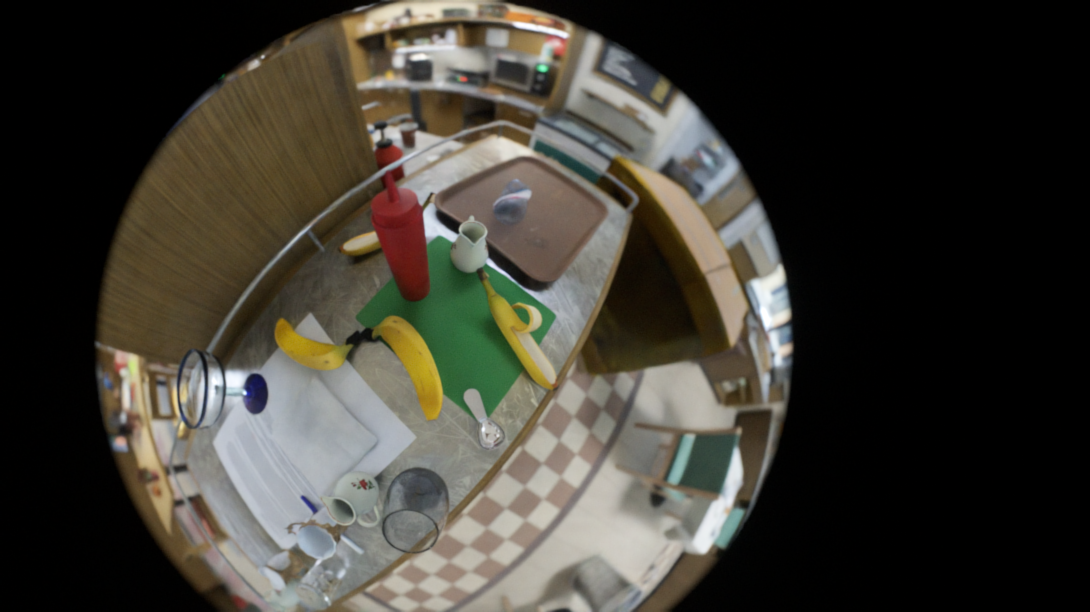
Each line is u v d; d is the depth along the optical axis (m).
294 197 0.256
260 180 0.182
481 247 0.272
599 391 1.264
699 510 0.406
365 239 0.326
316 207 0.309
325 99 0.147
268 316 0.326
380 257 0.352
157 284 0.111
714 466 0.370
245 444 0.265
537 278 0.318
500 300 0.281
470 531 1.046
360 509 0.191
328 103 0.157
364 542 0.235
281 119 0.128
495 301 0.282
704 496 0.329
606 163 0.835
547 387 0.265
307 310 0.327
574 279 0.345
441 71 1.036
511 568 0.949
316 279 0.343
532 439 1.196
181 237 0.120
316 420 0.279
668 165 1.534
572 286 0.341
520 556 0.977
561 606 0.761
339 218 0.374
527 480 1.130
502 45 0.518
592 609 0.451
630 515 0.991
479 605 0.842
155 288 0.109
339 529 0.209
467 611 0.821
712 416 1.138
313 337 0.315
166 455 0.953
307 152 0.209
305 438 0.271
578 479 1.116
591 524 1.011
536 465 1.154
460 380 0.297
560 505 1.073
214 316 0.247
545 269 0.344
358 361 0.306
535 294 0.335
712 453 0.428
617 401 1.242
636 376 1.285
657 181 0.469
